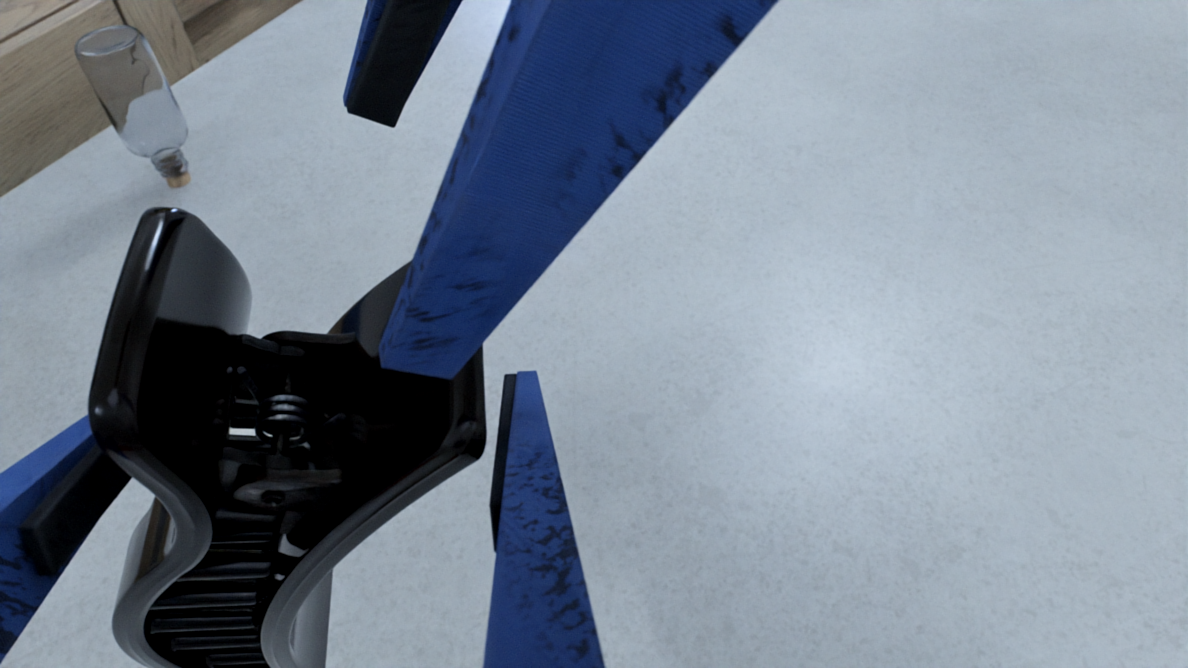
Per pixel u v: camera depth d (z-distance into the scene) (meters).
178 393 0.094
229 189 0.529
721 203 0.498
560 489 0.090
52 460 0.100
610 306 0.441
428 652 0.317
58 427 0.401
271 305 0.454
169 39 0.714
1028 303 0.429
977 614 0.318
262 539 0.121
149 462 0.088
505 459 0.101
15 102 0.610
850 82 0.585
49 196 0.533
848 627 0.316
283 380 0.119
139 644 0.129
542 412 0.108
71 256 0.490
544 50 0.060
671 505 0.356
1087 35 0.615
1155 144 0.519
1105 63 0.587
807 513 0.351
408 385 0.104
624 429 0.385
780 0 0.676
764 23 0.650
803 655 0.310
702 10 0.060
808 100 0.571
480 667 0.312
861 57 0.608
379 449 0.103
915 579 0.328
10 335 0.446
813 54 0.614
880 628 0.315
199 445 0.096
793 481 0.362
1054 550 0.334
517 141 0.066
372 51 0.115
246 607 0.138
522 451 0.098
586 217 0.074
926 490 0.356
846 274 0.450
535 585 0.074
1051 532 0.340
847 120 0.552
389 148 0.554
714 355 0.414
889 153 0.525
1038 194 0.490
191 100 0.608
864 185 0.503
